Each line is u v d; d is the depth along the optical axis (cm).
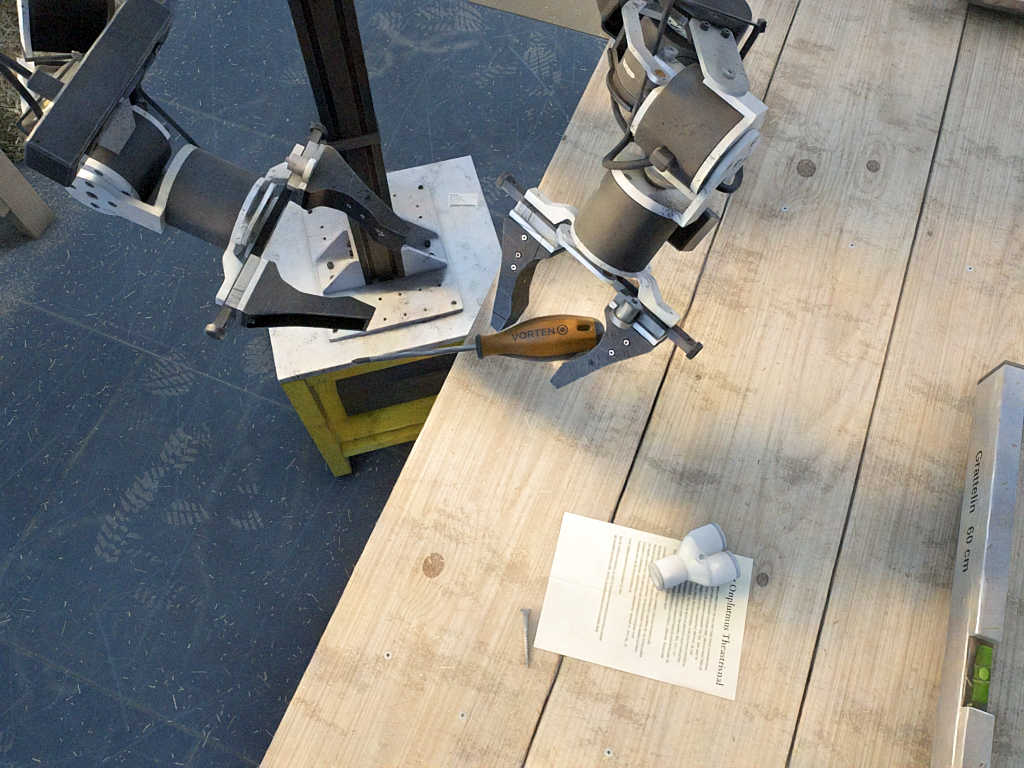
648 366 83.0
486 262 123.6
